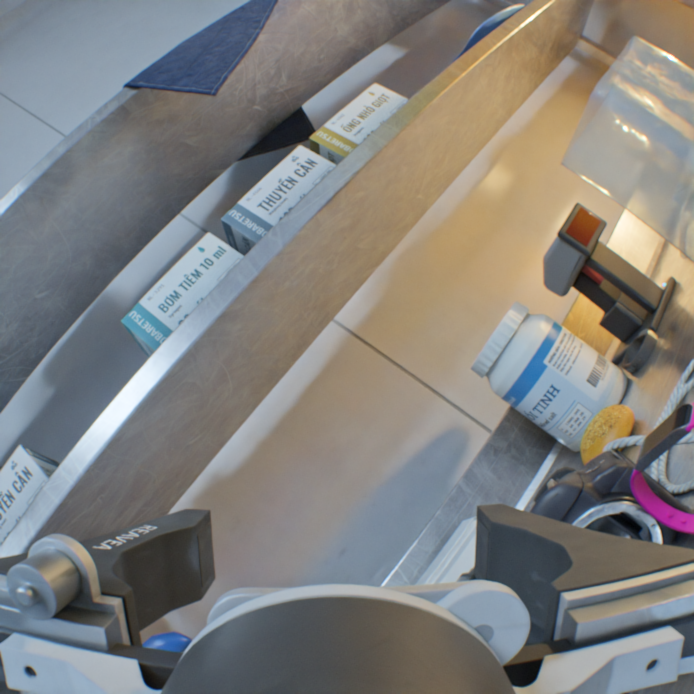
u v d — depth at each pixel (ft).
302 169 1.901
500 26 2.158
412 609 0.223
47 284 2.260
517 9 2.255
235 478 2.586
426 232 3.081
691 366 1.306
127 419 1.489
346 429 2.673
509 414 2.437
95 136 1.969
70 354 2.821
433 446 2.639
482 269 2.994
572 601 0.305
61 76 3.758
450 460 2.613
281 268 1.765
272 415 2.700
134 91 1.988
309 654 0.173
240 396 2.170
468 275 2.979
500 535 0.497
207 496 2.553
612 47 3.523
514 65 2.477
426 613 0.224
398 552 2.455
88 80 3.699
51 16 4.205
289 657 0.171
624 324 2.201
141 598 0.432
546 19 2.414
